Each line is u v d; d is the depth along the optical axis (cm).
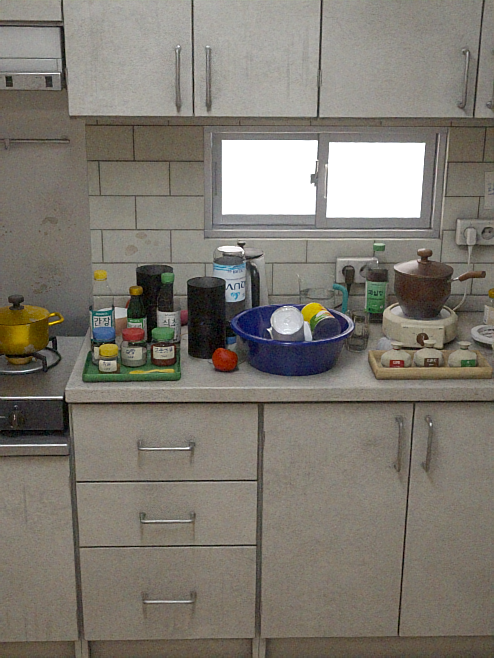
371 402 235.4
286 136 279.7
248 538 246.4
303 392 231.5
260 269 265.3
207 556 247.8
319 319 243.6
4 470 237.8
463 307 287.3
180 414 234.5
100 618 252.8
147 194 274.1
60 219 275.6
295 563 249.3
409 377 236.0
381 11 229.7
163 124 267.8
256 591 254.0
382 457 240.1
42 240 277.4
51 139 263.8
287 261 281.9
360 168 280.3
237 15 228.9
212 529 245.2
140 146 269.6
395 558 249.8
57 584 249.0
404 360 238.2
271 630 255.8
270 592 251.9
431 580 252.3
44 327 250.8
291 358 234.2
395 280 259.5
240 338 243.1
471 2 229.7
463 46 233.0
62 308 284.3
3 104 264.6
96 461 237.9
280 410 235.0
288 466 240.1
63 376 246.1
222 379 235.1
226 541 246.5
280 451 238.6
